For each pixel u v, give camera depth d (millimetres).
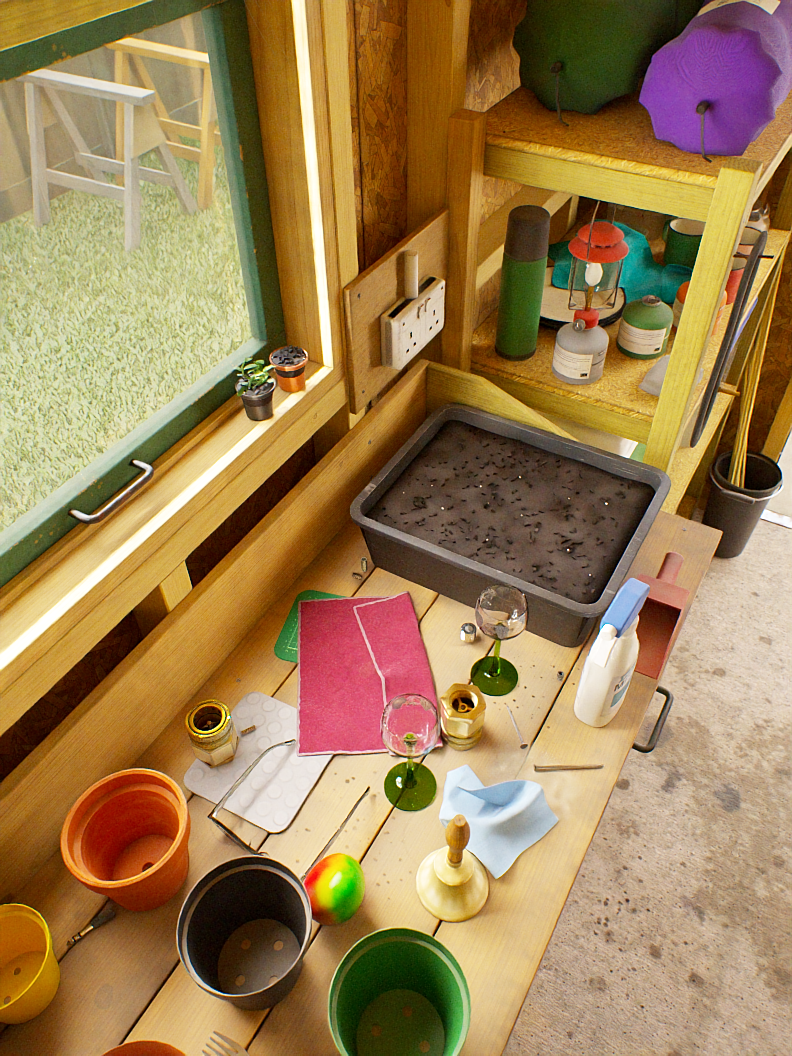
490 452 1336
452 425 1385
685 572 1269
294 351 1133
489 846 945
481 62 1403
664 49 1113
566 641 1156
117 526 961
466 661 1157
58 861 966
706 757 1984
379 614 1208
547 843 972
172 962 887
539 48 1218
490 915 915
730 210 1090
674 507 1846
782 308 2152
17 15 605
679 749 2000
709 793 1919
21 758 1005
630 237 1730
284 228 1067
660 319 1467
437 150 1263
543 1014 1604
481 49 1387
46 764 899
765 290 1978
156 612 1054
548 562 1164
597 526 1212
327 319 1128
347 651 1165
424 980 839
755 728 2038
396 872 950
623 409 1420
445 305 1411
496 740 1068
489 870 940
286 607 1231
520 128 1247
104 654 1074
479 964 881
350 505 1343
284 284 1129
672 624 1195
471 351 1504
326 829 987
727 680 2138
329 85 944
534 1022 1595
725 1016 1599
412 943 806
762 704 2086
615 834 1853
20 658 838
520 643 1177
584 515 1229
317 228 1040
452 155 1241
